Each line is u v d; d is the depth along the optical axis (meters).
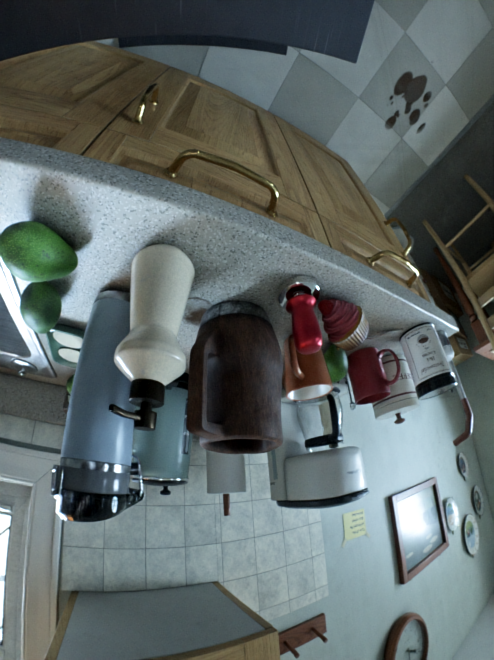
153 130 0.348
